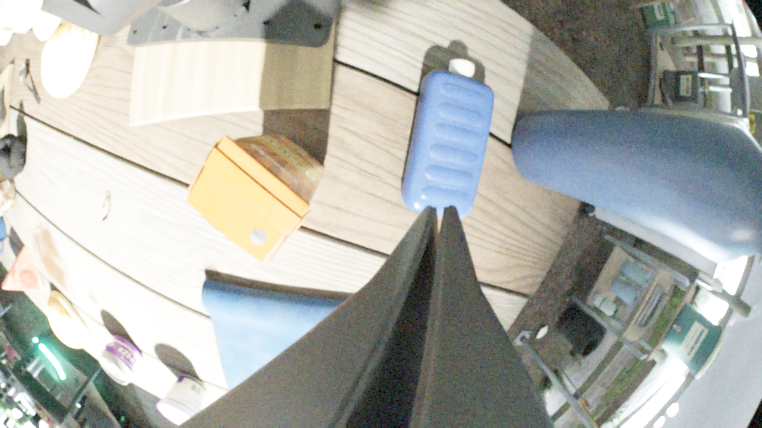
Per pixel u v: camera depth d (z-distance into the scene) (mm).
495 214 243
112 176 182
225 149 88
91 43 118
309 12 149
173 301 234
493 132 221
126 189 189
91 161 171
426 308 51
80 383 879
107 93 154
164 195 198
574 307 1367
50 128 140
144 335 243
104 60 140
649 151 80
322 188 216
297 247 229
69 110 143
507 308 285
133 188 190
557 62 200
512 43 192
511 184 235
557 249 270
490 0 176
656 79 822
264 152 104
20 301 829
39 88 112
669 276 796
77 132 155
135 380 271
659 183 76
